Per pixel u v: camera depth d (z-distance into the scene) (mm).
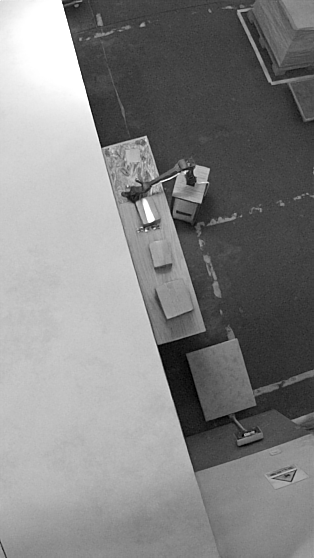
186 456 1642
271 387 4584
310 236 4816
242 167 4922
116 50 5136
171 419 1662
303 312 4697
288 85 4929
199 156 4936
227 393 4493
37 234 1760
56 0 1929
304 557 1677
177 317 3647
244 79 5088
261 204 4862
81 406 1667
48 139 1819
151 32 5179
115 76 5080
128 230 3746
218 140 4966
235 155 4942
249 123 5002
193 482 1627
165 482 1626
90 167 1801
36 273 1738
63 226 1765
